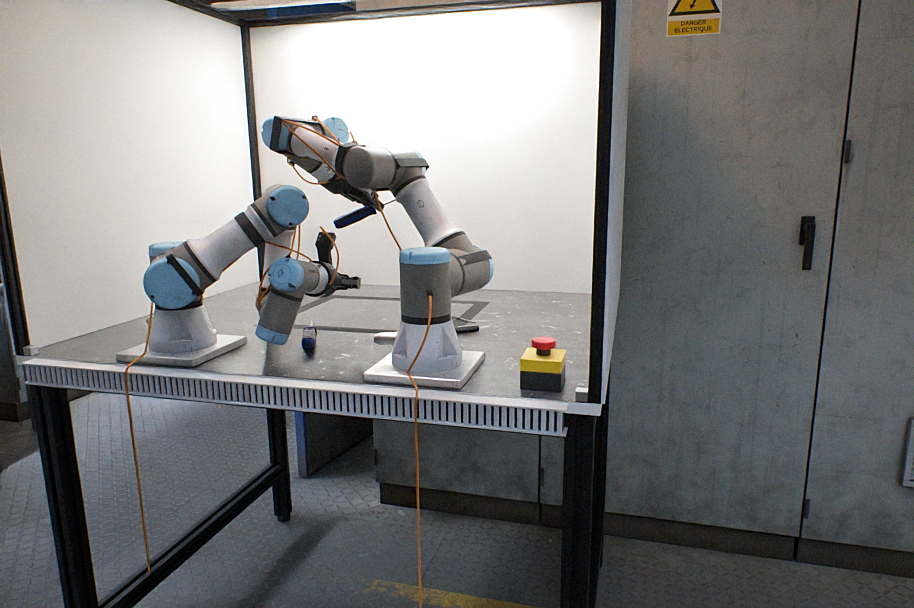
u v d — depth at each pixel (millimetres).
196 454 2795
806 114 1711
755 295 1838
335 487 2493
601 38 883
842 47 1658
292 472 2620
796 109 1715
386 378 1091
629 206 1882
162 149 1656
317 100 1956
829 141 1709
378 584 1907
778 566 1975
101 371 1196
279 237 1272
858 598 1826
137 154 1574
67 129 1378
